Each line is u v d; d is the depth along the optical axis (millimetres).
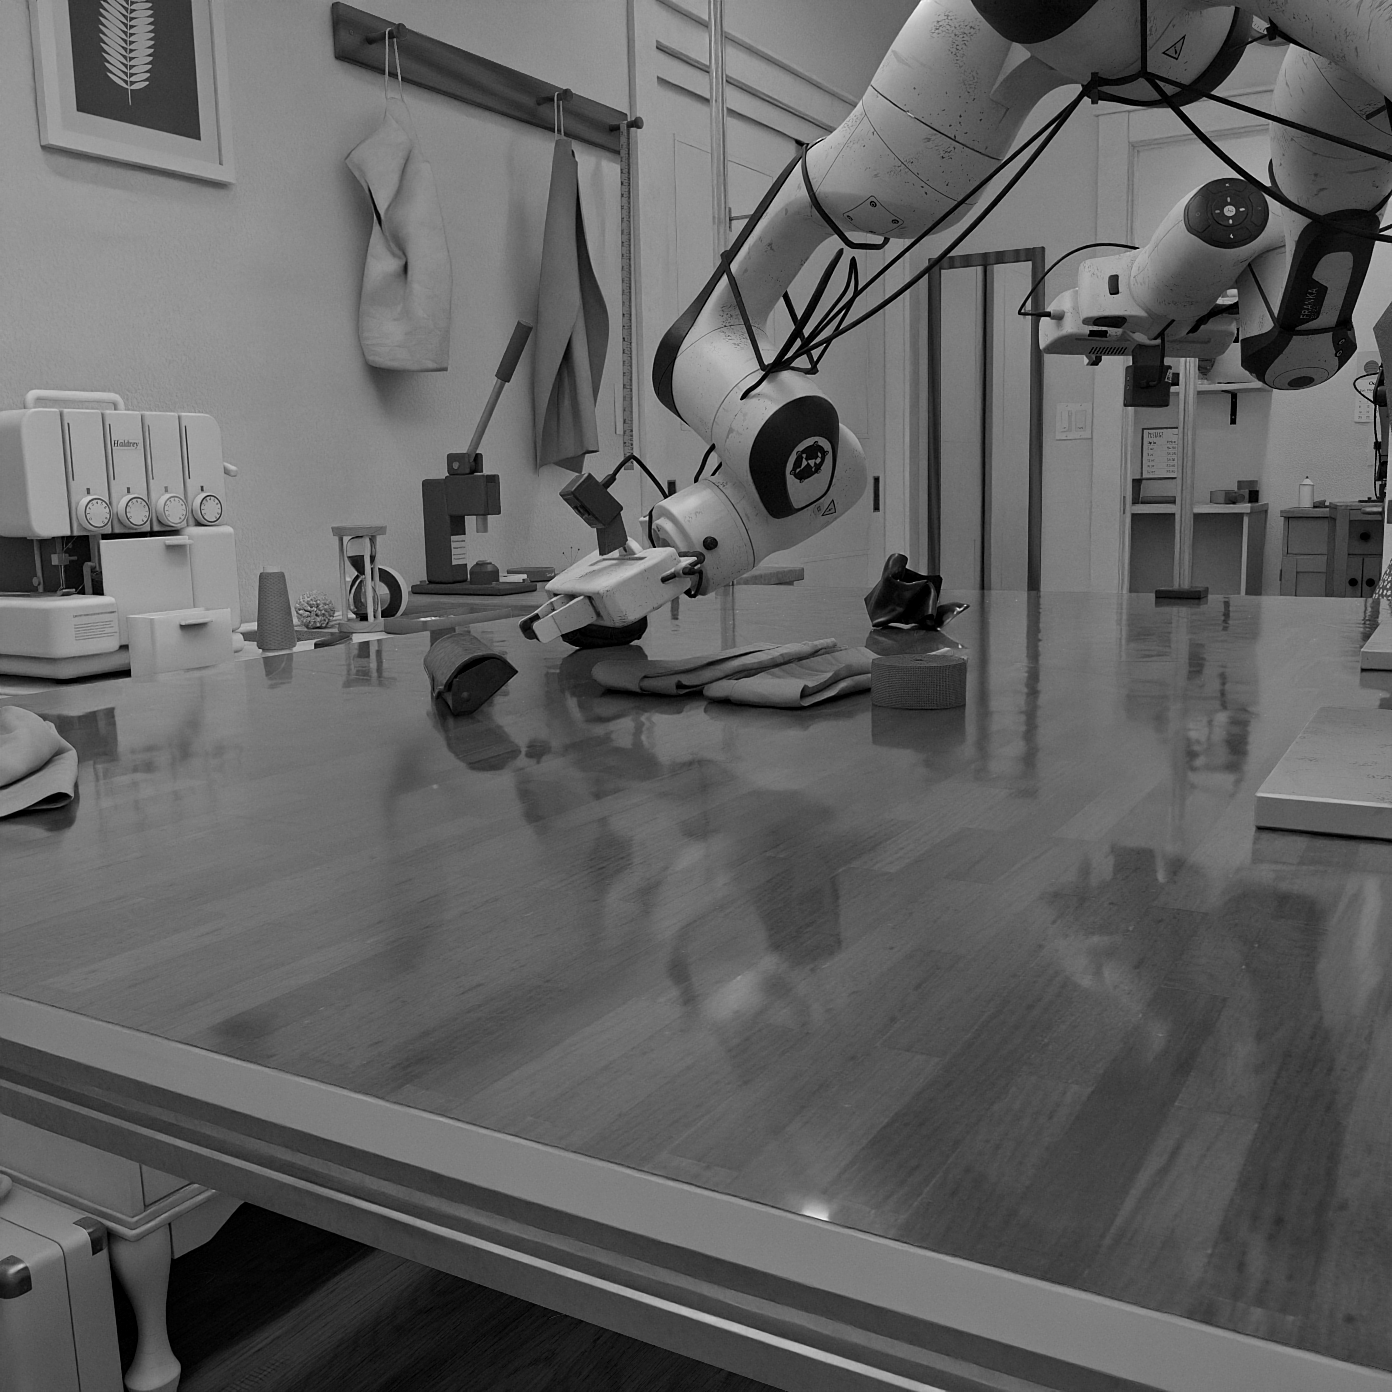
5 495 1469
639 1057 409
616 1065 403
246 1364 1629
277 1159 439
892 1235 309
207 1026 439
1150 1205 319
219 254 2114
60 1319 1451
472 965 490
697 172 3357
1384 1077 382
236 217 2137
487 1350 1648
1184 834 644
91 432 1510
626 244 2974
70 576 1548
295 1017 445
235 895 582
